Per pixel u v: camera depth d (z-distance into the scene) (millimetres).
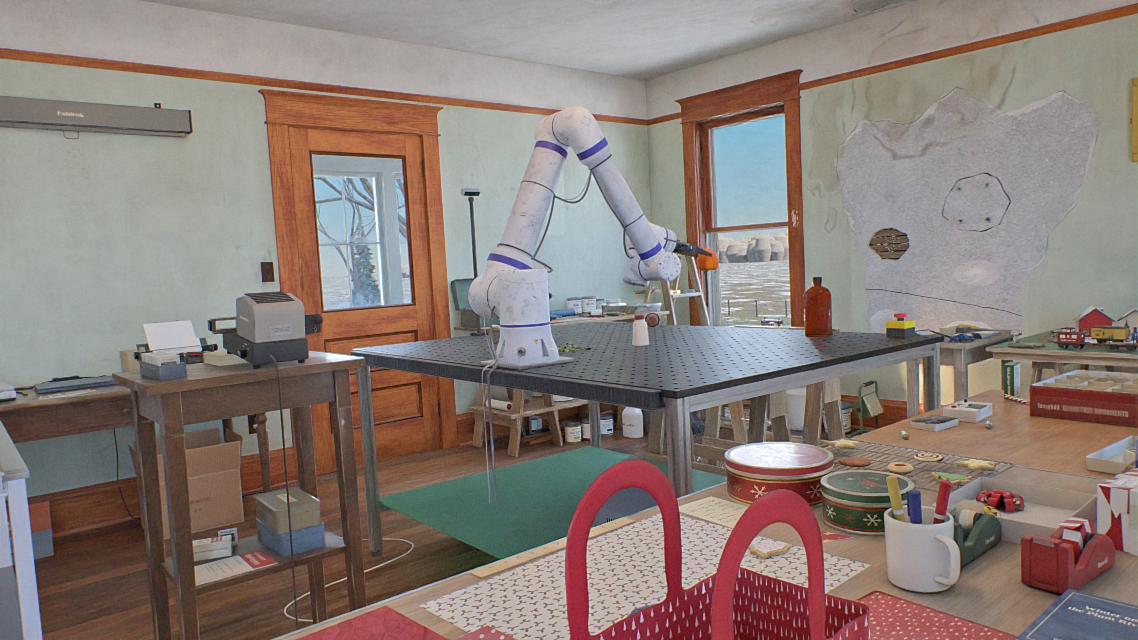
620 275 6221
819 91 5186
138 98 3987
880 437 1919
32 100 3637
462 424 5275
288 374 2053
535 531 2811
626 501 2629
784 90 5361
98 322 3898
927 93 4655
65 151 3790
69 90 3794
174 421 1905
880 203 4937
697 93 5958
